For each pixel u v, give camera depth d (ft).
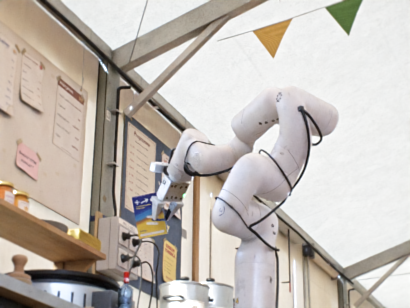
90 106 13.312
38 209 11.690
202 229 16.601
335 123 7.422
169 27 13.576
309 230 22.252
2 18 11.567
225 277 17.346
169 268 14.922
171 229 15.217
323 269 23.453
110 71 13.667
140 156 14.503
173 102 15.686
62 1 12.702
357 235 23.433
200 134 8.303
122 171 13.865
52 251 10.569
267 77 15.774
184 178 8.345
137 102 13.366
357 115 17.771
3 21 11.578
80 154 12.741
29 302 6.529
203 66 15.005
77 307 6.927
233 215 6.992
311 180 19.777
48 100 12.149
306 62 15.711
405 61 16.579
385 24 15.388
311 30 14.950
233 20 14.178
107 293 7.950
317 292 22.863
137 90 13.950
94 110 13.401
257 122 7.694
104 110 13.398
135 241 12.746
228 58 14.999
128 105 13.413
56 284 7.896
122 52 13.743
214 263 16.881
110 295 7.935
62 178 12.204
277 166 7.080
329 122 7.391
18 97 11.489
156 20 13.670
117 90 13.623
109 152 13.279
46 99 12.105
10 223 9.620
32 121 11.713
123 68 13.710
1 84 11.169
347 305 24.821
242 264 7.072
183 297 11.859
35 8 12.281
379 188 21.159
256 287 6.970
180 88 15.373
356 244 23.999
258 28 13.560
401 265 26.425
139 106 13.398
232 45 14.721
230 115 16.551
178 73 14.979
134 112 13.417
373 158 19.677
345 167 19.646
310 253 22.043
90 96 13.356
